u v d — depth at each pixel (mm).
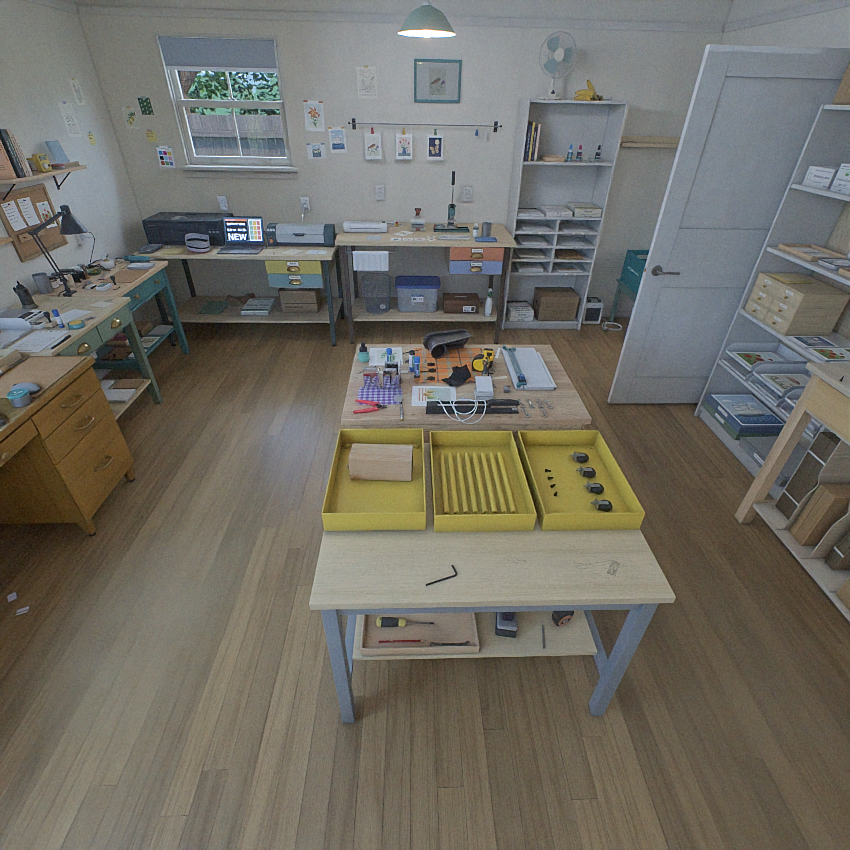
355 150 3834
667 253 2763
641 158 3937
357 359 2136
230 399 3326
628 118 3771
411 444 1725
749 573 2170
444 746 1566
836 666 1816
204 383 3503
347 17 3352
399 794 1456
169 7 3286
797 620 1976
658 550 2272
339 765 1516
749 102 2356
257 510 2441
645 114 3759
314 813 1414
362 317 4062
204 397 3341
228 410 3210
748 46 2220
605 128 3789
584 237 4271
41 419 1921
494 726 1619
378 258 3613
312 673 1757
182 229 3683
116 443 2408
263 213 4082
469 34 3438
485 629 1658
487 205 4106
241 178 3922
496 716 1646
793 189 2441
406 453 1538
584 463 1672
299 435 2988
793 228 2553
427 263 4375
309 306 4096
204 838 1361
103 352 3366
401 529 1385
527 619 1693
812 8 2695
